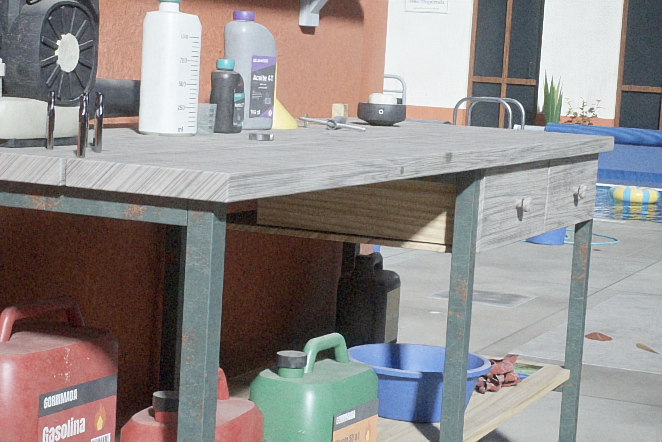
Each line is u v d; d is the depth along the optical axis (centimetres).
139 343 289.6
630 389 474.7
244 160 191.5
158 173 172.9
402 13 1991.1
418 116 1989.8
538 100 1924.7
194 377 175.7
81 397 221.0
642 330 586.7
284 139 249.2
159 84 235.8
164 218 175.7
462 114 1964.6
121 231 279.4
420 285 676.7
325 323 374.3
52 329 230.2
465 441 280.1
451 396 268.4
